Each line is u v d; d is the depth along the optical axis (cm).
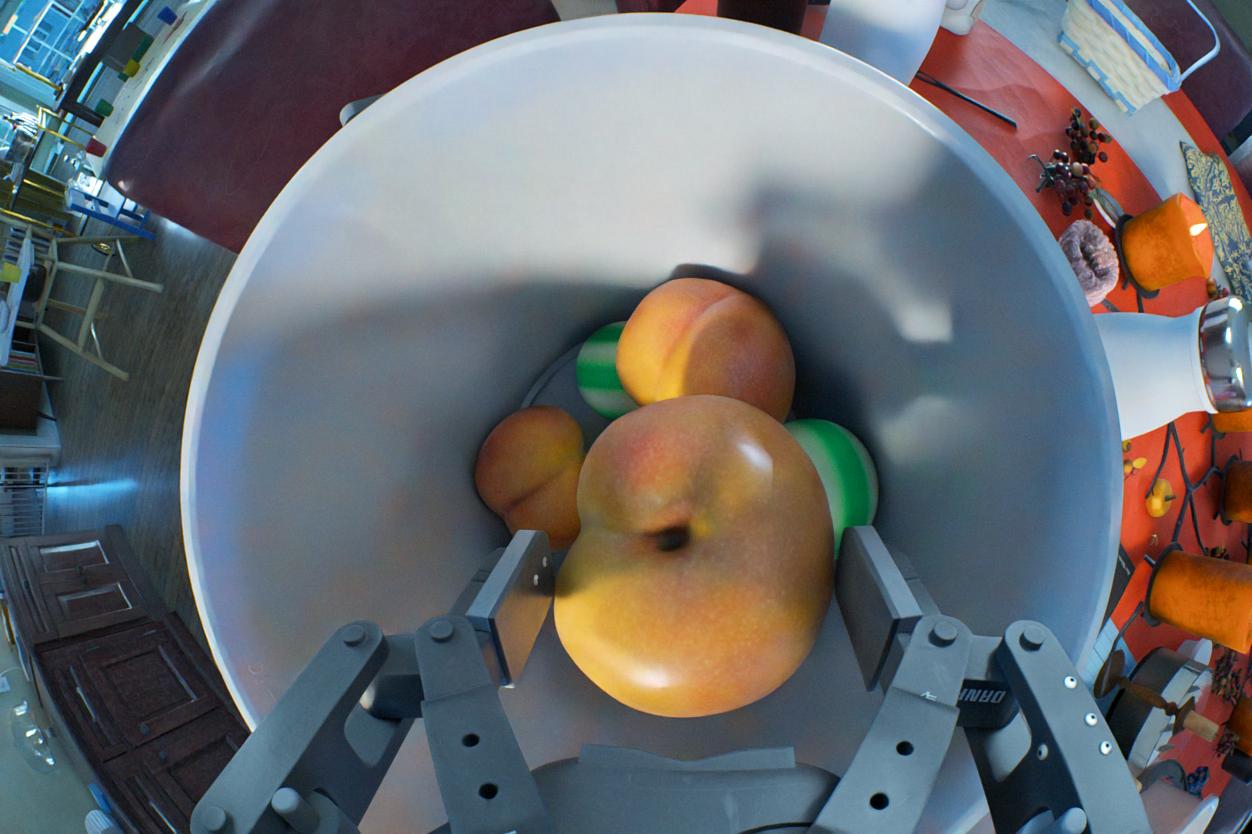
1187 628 14.0
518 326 25.9
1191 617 13.7
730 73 10.2
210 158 24.1
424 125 11.4
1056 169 25.3
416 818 11.2
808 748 14.2
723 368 18.1
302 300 13.3
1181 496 22.4
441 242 16.5
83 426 158.8
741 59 9.6
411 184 13.3
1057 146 27.8
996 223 8.4
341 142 10.5
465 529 27.1
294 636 13.3
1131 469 21.6
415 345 20.0
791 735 15.5
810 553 9.8
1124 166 25.6
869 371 18.8
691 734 18.6
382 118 10.5
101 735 60.9
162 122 19.3
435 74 10.2
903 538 17.2
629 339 21.3
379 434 19.9
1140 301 24.1
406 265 16.3
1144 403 10.2
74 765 50.8
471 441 28.4
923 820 7.6
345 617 16.0
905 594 7.5
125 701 81.0
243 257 10.8
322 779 5.1
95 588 107.5
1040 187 27.4
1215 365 5.8
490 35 35.9
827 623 20.2
